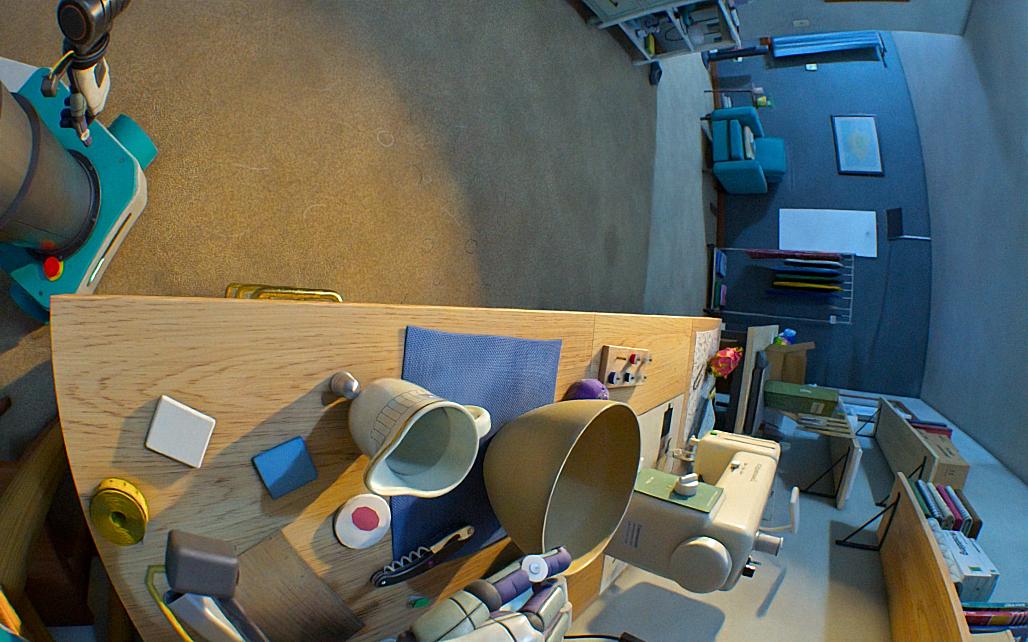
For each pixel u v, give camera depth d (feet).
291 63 2.344
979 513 2.044
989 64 2.499
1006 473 2.548
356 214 3.124
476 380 1.194
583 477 1.408
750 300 12.098
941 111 5.418
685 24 5.680
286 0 2.099
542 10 4.677
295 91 2.446
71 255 0.946
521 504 0.928
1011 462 2.591
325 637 0.753
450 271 4.042
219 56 1.832
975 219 4.639
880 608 1.508
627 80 6.854
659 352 2.409
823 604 1.776
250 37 1.982
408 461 0.860
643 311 8.016
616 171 6.667
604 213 6.429
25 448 0.808
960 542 1.238
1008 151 2.789
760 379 3.875
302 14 2.265
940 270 7.067
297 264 2.749
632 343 2.067
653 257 8.230
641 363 2.097
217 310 0.600
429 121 3.578
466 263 4.205
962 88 3.901
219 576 0.246
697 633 1.784
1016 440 2.601
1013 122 2.377
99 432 0.378
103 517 0.332
